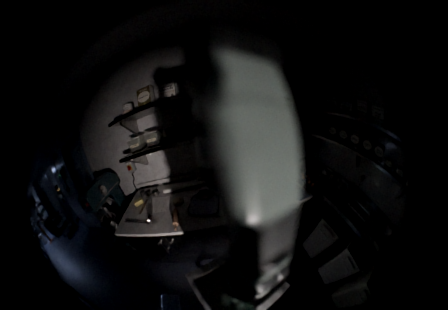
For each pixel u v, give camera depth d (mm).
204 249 890
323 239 689
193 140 740
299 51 395
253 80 51
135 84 550
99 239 1216
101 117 579
